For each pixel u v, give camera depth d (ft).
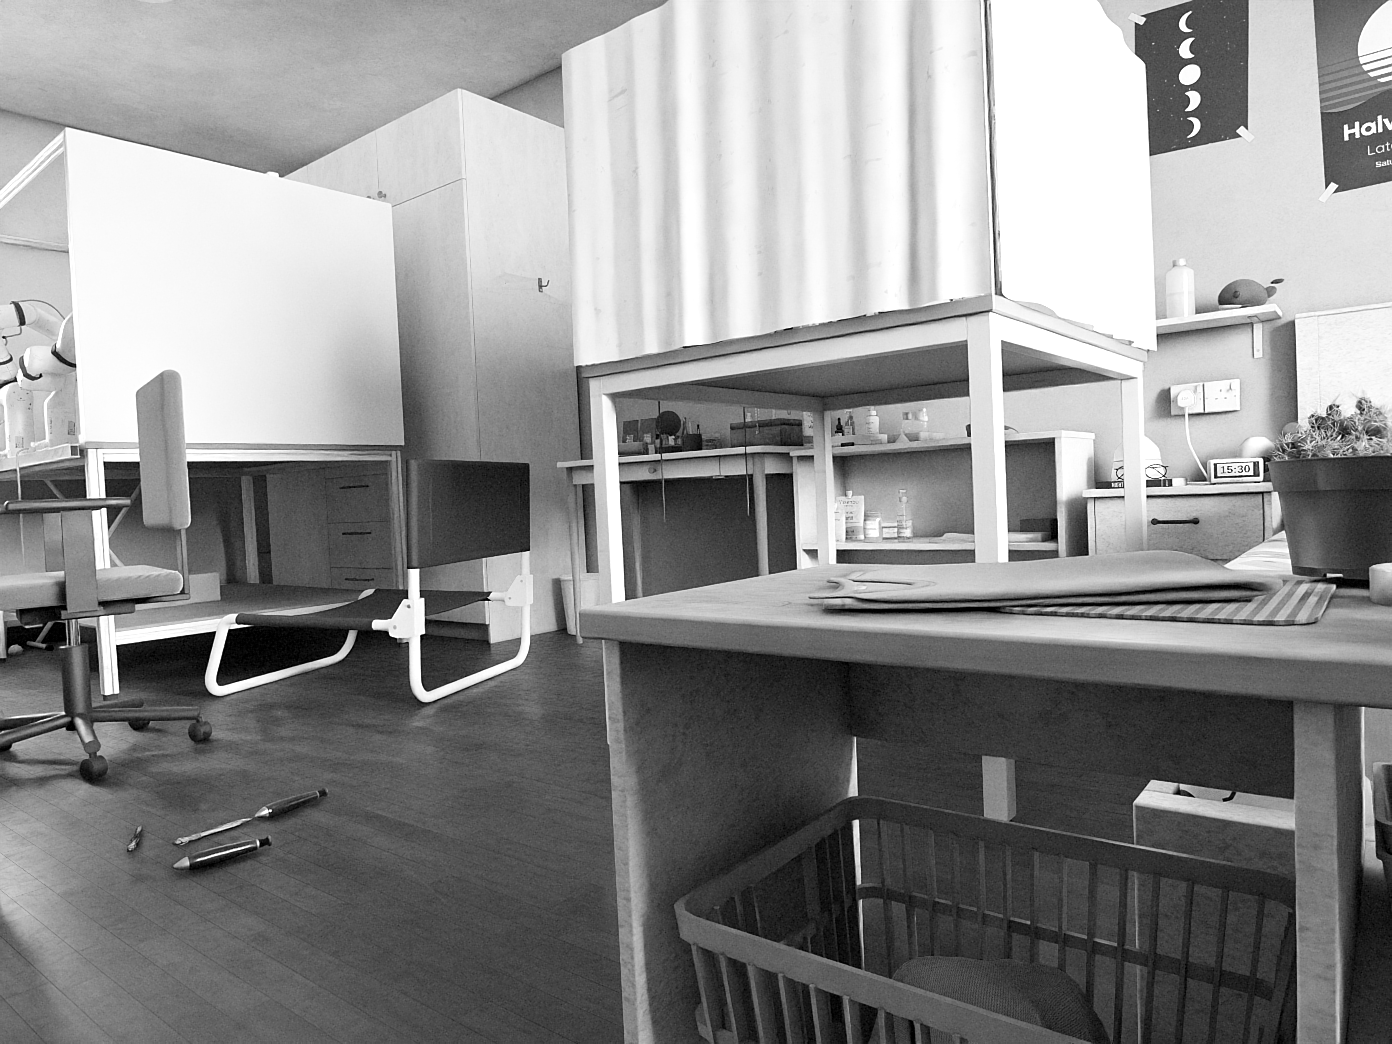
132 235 9.823
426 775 6.480
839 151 5.247
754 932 2.712
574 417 13.730
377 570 13.929
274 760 7.043
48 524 7.987
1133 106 7.003
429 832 5.347
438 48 12.982
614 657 2.456
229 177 10.626
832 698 3.340
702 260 5.948
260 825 5.588
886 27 5.001
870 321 5.226
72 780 6.726
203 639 14.100
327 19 12.051
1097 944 2.743
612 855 4.882
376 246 12.095
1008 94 4.912
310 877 4.762
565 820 5.448
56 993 3.682
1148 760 2.797
